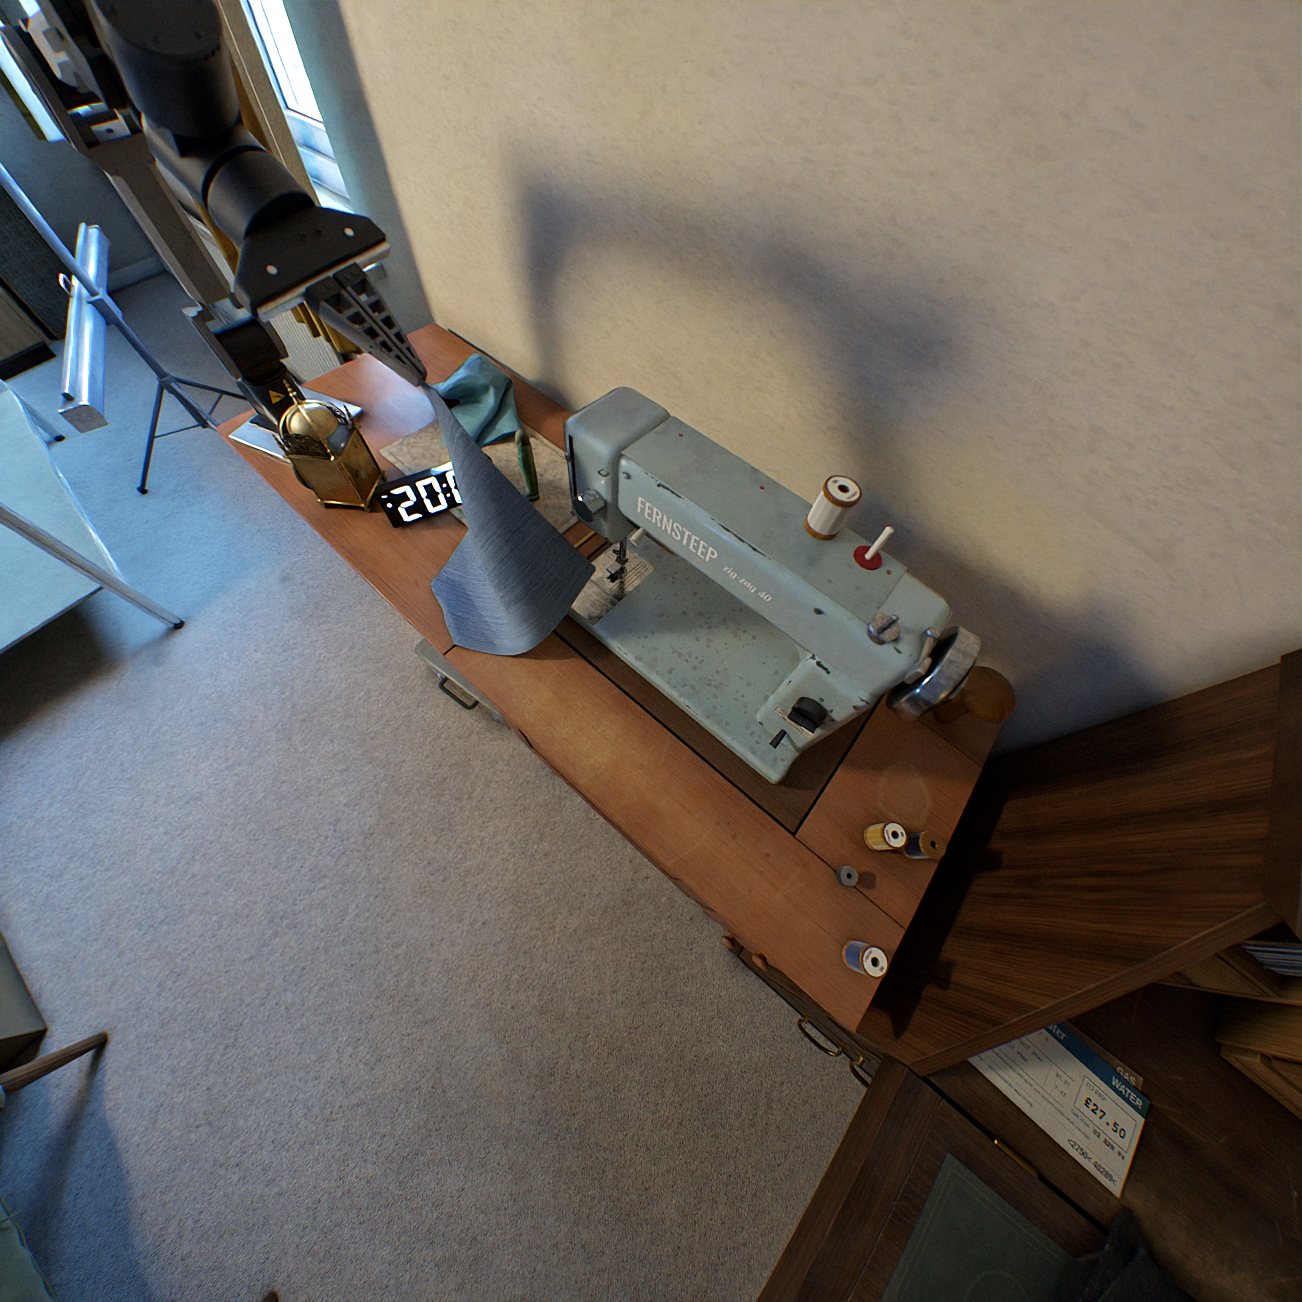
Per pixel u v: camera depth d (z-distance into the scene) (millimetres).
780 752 520
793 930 463
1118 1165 394
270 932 1012
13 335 1627
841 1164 443
